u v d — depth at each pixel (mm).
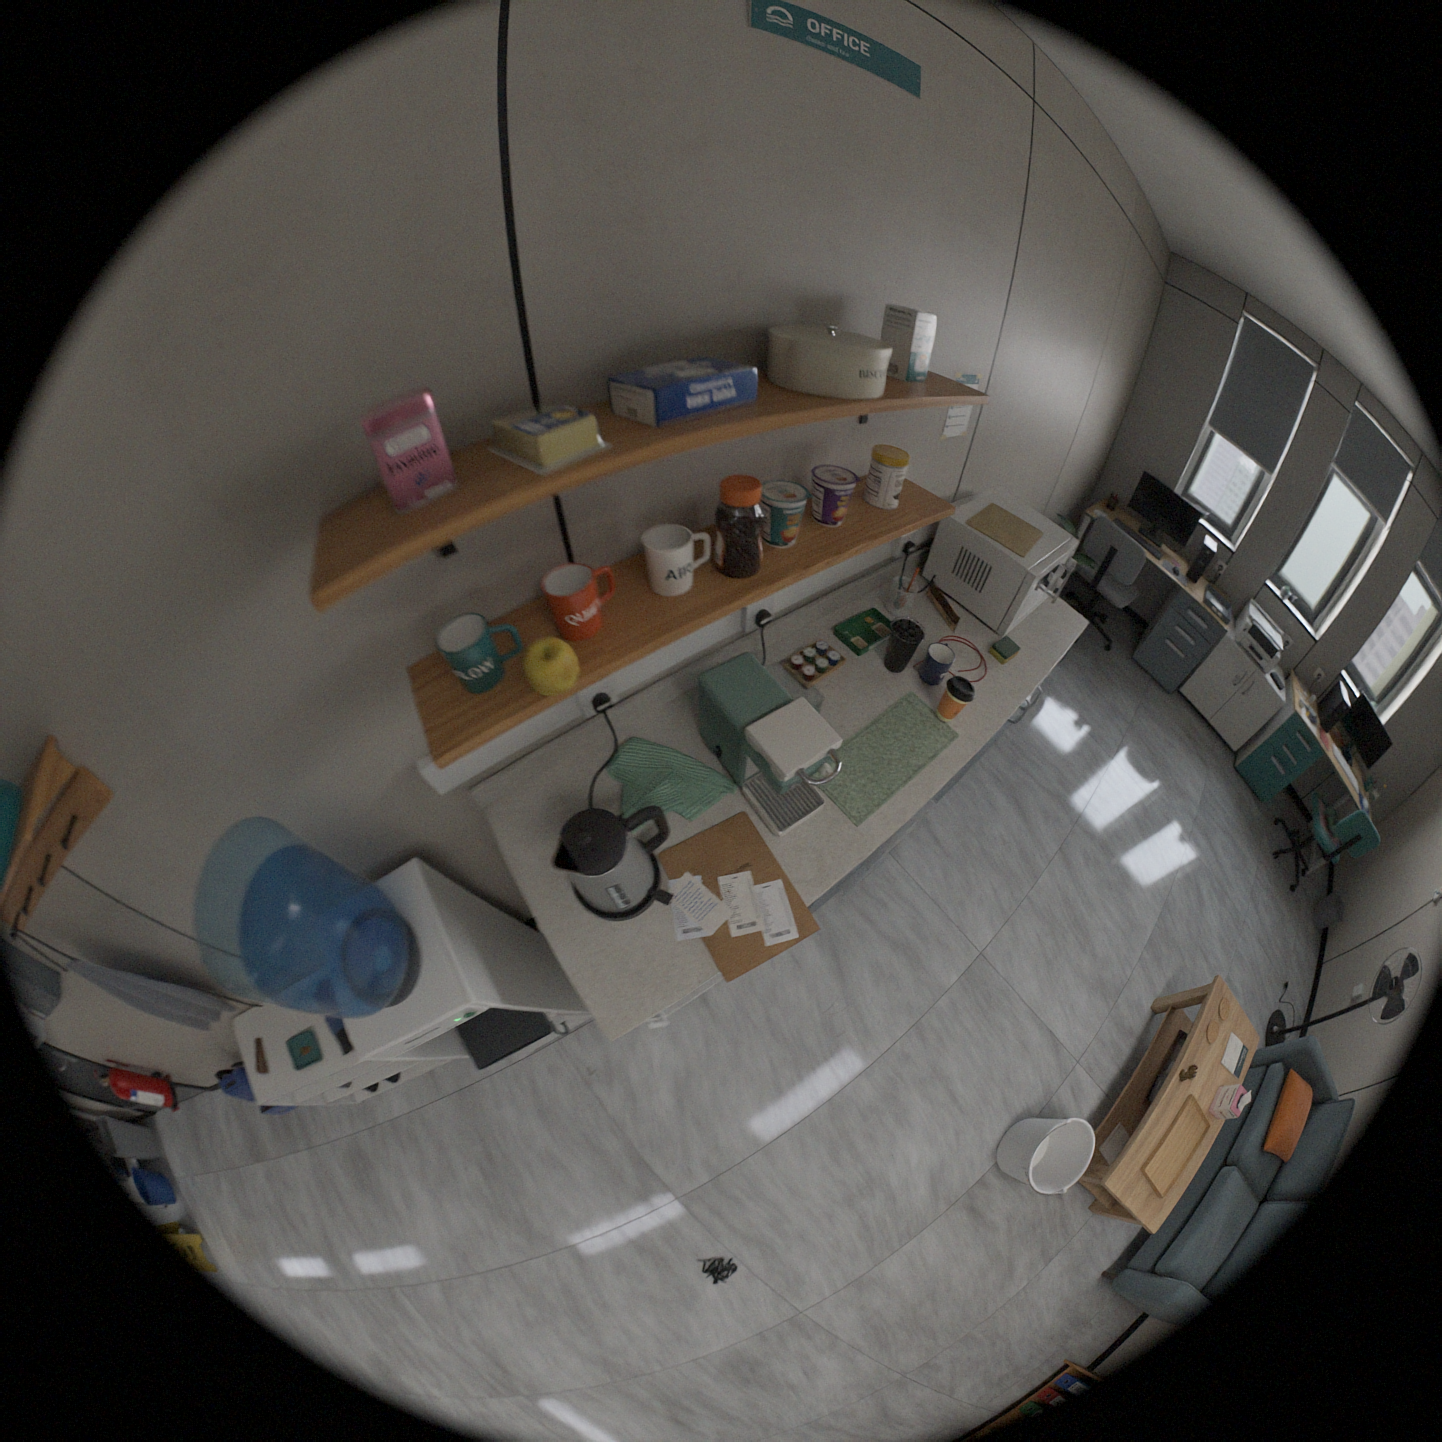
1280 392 906
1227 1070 704
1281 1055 614
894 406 627
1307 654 1486
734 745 918
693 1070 1352
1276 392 936
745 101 255
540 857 925
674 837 962
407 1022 610
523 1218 919
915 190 470
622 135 260
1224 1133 605
